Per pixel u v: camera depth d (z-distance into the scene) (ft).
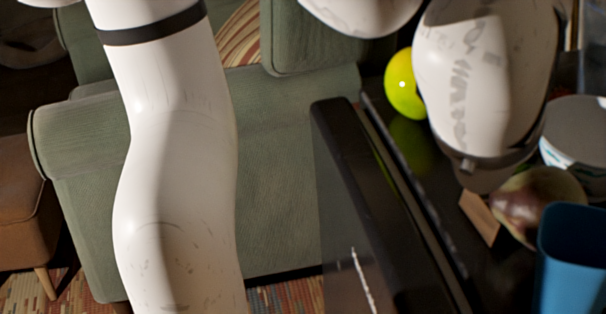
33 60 10.637
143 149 1.507
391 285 1.723
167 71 1.582
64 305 6.187
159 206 1.347
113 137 4.358
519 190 1.521
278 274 5.700
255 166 4.461
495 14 0.942
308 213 4.662
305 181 4.505
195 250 1.354
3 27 11.821
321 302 5.302
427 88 1.081
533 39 0.922
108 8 1.536
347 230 2.205
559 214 1.286
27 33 11.371
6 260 5.835
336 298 2.694
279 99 4.141
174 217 1.338
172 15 1.503
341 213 2.264
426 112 2.130
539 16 0.932
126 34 1.552
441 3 1.019
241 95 4.181
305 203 4.610
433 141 2.099
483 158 1.159
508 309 1.490
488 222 1.668
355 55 4.021
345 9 0.983
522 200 1.502
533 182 1.491
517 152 1.124
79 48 6.314
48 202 5.876
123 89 1.679
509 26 0.929
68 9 6.190
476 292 1.573
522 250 1.615
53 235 5.885
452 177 1.933
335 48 3.982
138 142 1.561
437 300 1.612
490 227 1.658
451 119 1.091
